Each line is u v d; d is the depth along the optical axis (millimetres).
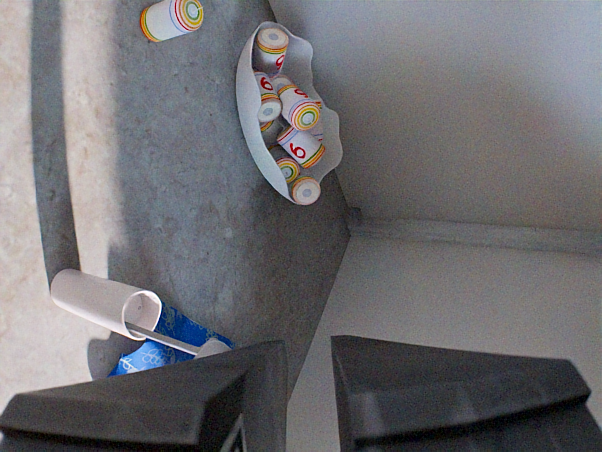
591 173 699
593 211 768
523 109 666
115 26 417
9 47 310
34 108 346
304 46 657
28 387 351
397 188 964
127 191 463
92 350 427
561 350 715
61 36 359
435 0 577
